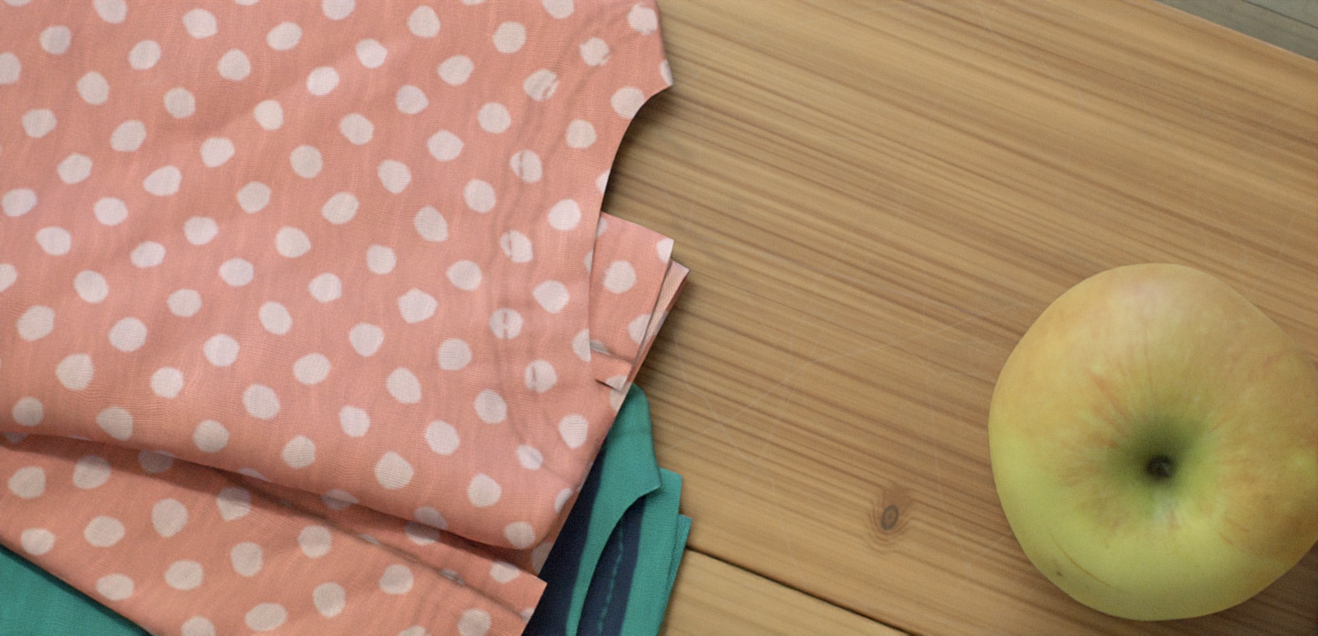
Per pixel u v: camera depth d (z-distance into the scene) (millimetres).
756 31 634
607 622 608
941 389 621
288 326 591
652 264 615
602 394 608
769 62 633
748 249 626
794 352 623
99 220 597
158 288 590
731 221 627
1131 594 563
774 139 630
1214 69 633
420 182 610
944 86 632
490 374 598
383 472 584
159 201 602
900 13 635
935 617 614
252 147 609
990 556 616
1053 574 573
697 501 617
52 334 583
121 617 590
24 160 602
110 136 607
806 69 633
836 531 616
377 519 594
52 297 586
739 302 624
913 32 634
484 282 606
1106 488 560
